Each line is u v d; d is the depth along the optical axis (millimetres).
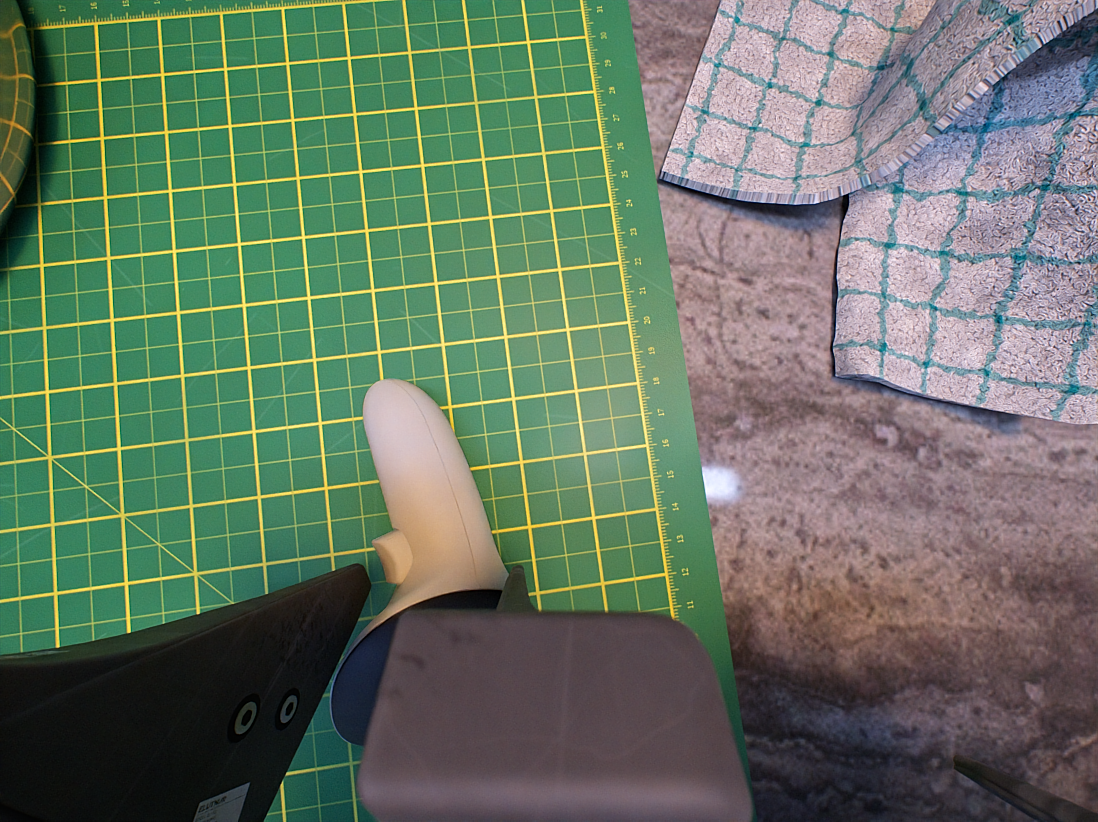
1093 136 142
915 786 167
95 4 179
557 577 166
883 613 172
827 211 186
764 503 174
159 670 69
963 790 168
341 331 171
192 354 168
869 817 166
